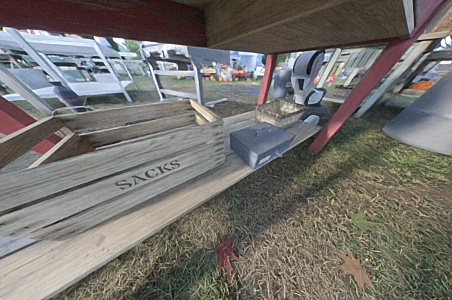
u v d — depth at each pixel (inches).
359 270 12.22
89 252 8.23
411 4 7.16
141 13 13.91
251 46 18.70
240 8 11.37
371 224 15.87
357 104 19.19
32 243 8.78
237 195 19.37
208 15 16.27
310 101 38.52
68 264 7.73
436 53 48.57
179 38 17.19
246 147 14.26
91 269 7.65
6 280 7.13
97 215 9.22
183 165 11.60
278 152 16.72
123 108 14.42
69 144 11.91
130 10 13.35
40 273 7.38
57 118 11.80
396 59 14.77
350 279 11.77
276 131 17.62
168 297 10.66
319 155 28.31
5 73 40.14
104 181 8.04
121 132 15.82
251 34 12.23
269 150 13.89
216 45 18.08
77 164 6.49
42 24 11.01
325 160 26.78
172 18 15.60
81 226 8.97
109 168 7.62
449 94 26.18
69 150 11.65
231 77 184.91
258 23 10.33
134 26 14.18
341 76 251.03
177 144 9.65
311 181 21.79
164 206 11.01
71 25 11.85
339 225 15.71
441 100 27.16
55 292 6.93
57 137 16.64
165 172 10.74
